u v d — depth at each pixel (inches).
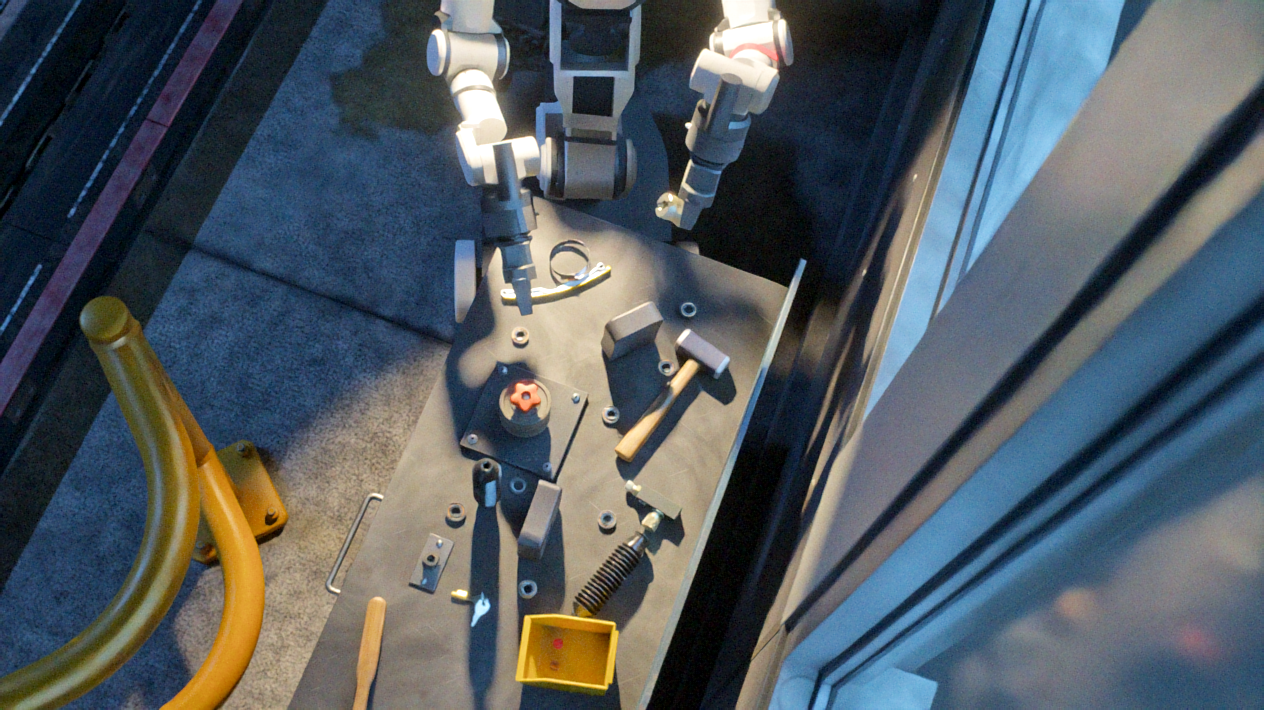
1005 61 94.37
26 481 129.35
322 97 147.31
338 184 143.60
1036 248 47.57
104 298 91.70
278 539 129.30
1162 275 33.60
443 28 98.44
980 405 47.80
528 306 95.30
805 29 155.55
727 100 85.22
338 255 140.60
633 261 103.52
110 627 84.84
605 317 101.64
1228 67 32.50
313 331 137.32
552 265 102.86
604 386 99.63
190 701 107.97
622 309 101.99
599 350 100.63
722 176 147.60
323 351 136.62
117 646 84.75
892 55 155.20
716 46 95.67
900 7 157.78
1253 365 33.77
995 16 95.72
